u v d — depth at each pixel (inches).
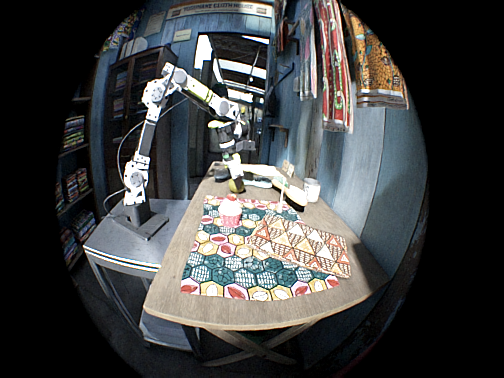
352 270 11.72
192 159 121.23
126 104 48.37
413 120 6.64
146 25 46.49
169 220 19.94
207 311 8.49
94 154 46.87
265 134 72.75
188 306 8.53
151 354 19.09
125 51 41.72
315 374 15.10
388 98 7.89
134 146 54.61
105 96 44.78
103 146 52.50
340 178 22.17
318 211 22.97
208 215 19.13
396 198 10.49
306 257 13.12
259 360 23.52
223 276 11.34
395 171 10.68
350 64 15.94
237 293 10.08
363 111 15.50
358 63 10.91
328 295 9.68
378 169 13.65
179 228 16.06
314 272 12.04
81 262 29.86
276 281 11.27
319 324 21.08
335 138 23.39
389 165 11.67
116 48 36.58
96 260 11.55
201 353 22.16
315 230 17.06
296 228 17.25
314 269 11.95
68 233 23.81
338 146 22.60
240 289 10.43
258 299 9.72
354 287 9.84
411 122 7.05
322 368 14.35
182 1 44.10
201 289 9.95
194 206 20.80
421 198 6.45
